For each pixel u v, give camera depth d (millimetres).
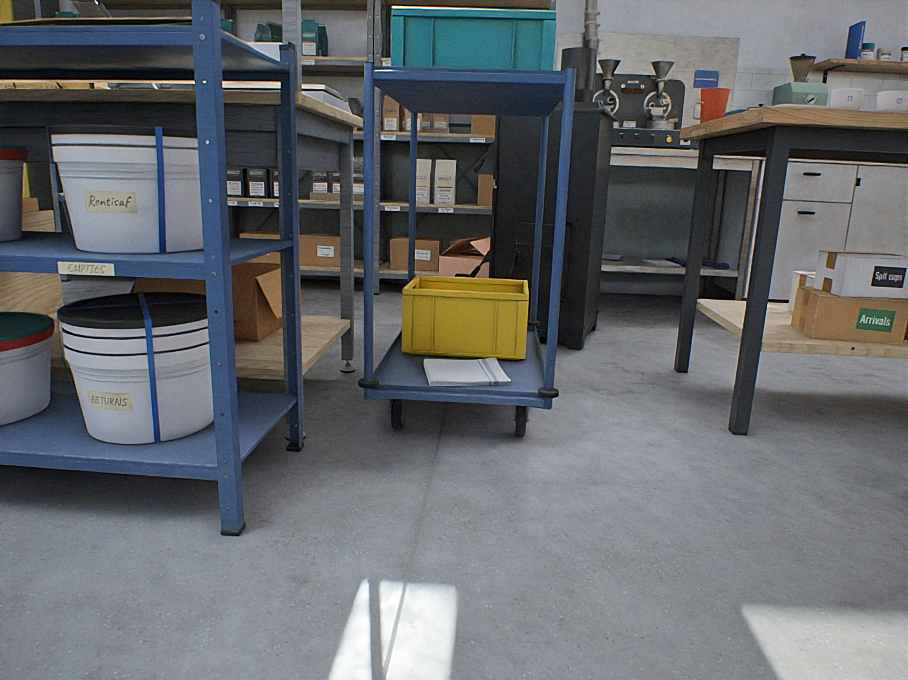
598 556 1263
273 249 1429
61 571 1149
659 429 1929
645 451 1767
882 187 3448
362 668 953
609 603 1121
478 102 1934
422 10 1547
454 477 1579
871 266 1834
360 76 4022
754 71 3887
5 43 1090
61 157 1195
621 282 4260
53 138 1204
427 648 1000
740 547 1307
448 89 1665
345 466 1617
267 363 1768
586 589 1159
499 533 1335
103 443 1338
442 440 1797
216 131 1101
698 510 1454
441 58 1581
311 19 3992
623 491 1534
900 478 1640
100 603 1069
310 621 1051
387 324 3157
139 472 1274
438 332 2083
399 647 1000
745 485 1582
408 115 3662
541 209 2383
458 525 1361
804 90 3523
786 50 3855
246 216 4318
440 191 3757
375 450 1717
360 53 4023
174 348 1306
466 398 1702
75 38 1081
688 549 1296
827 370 2615
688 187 4087
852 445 1848
